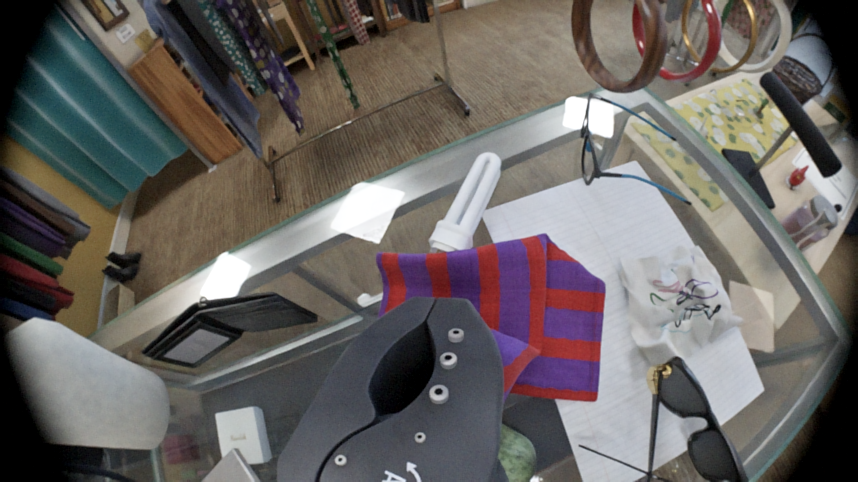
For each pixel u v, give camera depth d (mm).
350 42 2607
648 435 184
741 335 197
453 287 272
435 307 143
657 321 225
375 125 1863
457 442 74
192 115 1661
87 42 905
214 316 244
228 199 1819
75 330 1157
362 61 2342
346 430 79
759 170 479
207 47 1028
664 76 169
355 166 1713
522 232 299
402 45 2365
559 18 2276
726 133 547
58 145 1163
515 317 255
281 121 2128
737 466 117
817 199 310
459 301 148
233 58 986
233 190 1852
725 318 188
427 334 137
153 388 249
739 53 1781
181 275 1586
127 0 1189
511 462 164
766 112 555
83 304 1293
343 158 1767
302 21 2090
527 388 228
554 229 294
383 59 2290
